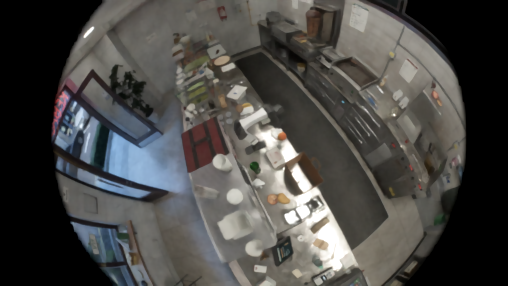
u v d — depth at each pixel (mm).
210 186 808
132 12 1253
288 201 1006
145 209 1737
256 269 794
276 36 2569
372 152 1590
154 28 1903
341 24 1580
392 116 1141
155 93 2986
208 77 1843
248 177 1138
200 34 2636
